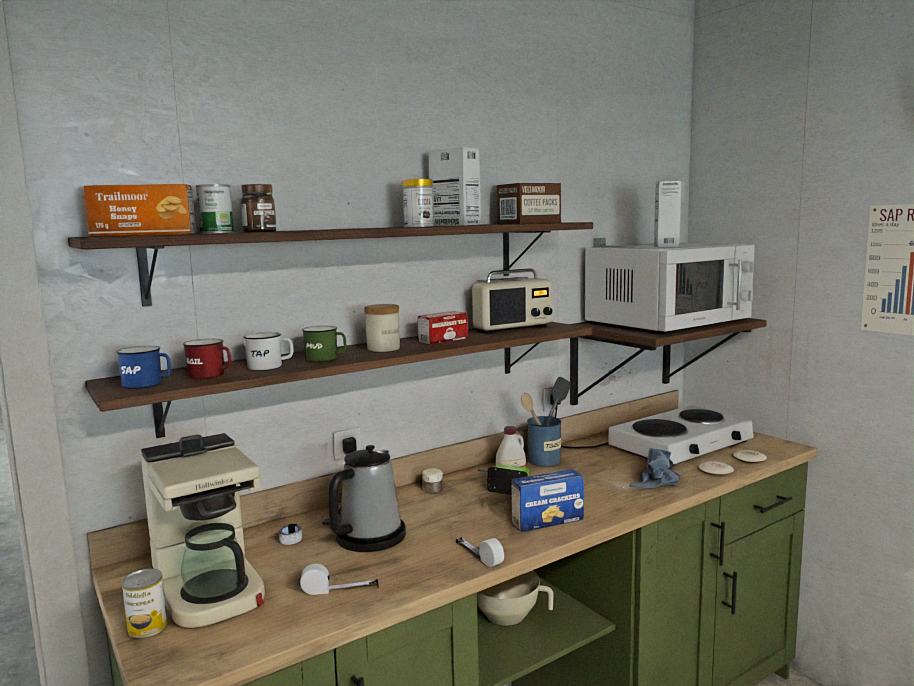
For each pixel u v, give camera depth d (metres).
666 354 2.740
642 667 1.986
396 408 2.081
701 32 2.591
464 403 2.225
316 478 1.946
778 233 2.430
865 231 2.188
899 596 2.232
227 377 1.583
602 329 2.302
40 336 1.521
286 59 1.760
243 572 1.403
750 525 2.215
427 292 2.091
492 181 2.174
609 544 1.997
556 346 2.422
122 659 1.297
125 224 1.489
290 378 1.613
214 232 1.556
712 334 2.250
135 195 1.483
